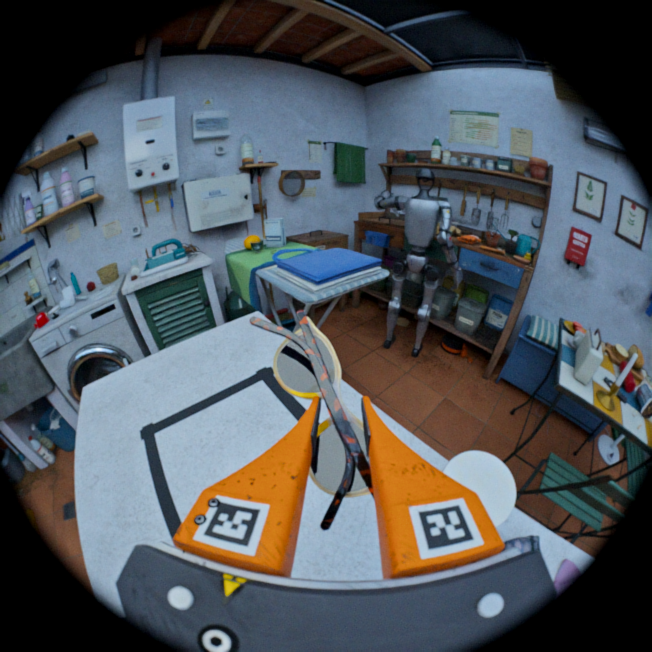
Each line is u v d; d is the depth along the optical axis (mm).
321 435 138
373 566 202
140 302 956
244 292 995
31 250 626
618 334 799
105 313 822
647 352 575
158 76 603
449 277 1762
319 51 932
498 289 1584
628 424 280
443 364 1646
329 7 424
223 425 399
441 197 1572
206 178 1295
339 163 1794
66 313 710
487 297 1581
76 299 816
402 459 78
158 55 481
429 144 1480
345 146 1732
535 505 674
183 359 560
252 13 439
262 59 951
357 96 1574
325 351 167
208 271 1141
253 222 1691
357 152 1845
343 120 1658
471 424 1183
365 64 1114
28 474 536
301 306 2152
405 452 82
